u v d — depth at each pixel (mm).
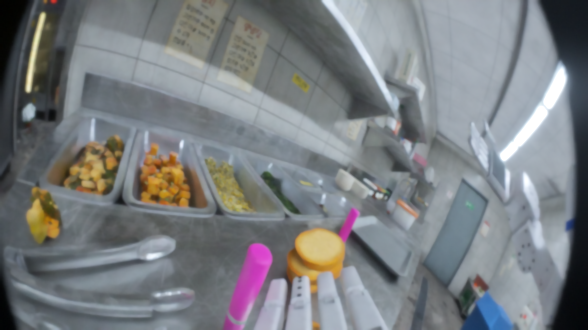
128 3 289
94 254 107
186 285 179
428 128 2830
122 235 168
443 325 1714
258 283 129
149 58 416
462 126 2404
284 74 737
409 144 1562
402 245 682
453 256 3096
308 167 1036
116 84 362
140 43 377
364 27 877
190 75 525
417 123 1454
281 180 711
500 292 1427
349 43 516
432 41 1482
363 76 699
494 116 1276
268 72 692
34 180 76
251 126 725
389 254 551
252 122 746
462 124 2353
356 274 128
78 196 144
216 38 522
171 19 405
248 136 735
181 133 547
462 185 3127
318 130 998
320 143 1051
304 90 831
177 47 458
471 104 1701
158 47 420
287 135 884
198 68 532
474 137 253
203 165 440
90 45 257
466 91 1610
